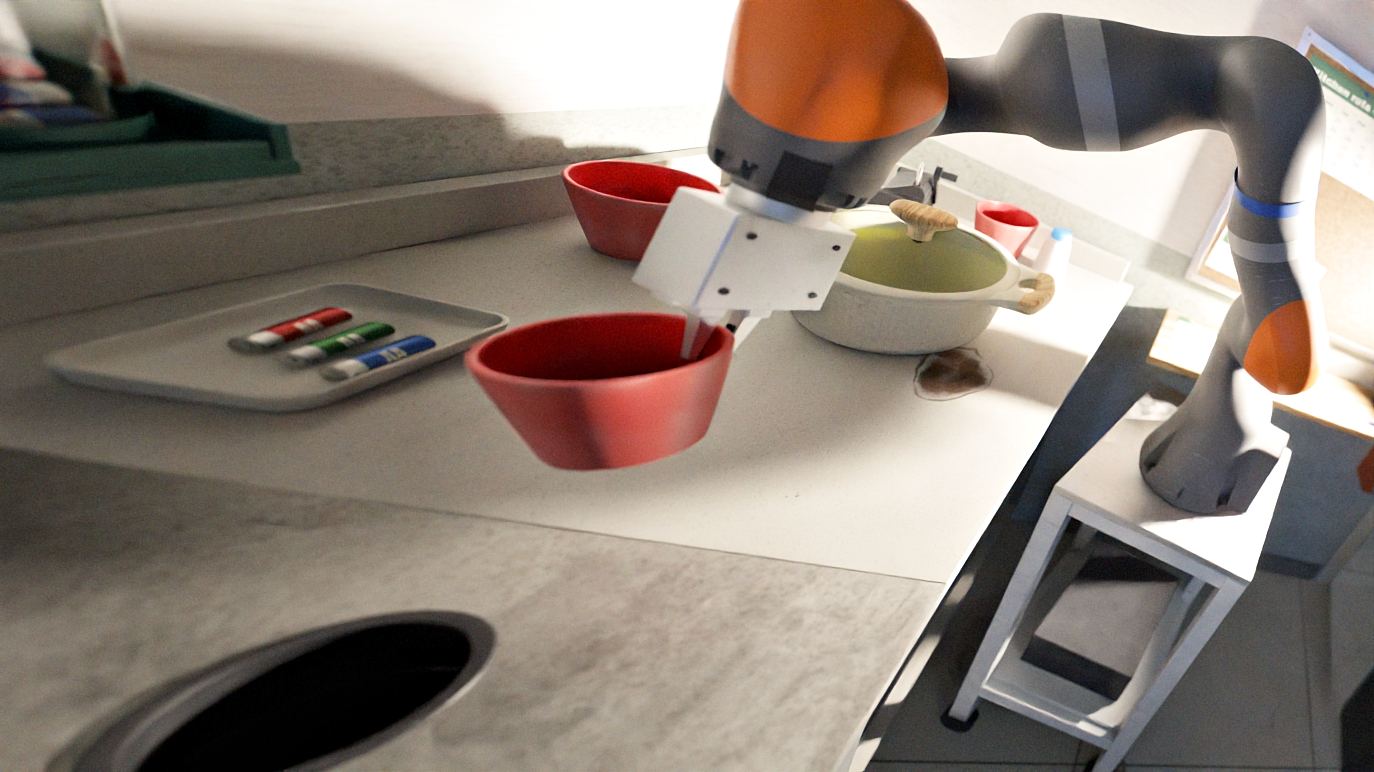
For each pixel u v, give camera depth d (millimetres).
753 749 336
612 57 561
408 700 408
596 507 391
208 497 305
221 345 354
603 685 325
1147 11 926
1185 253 1164
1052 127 462
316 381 364
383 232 446
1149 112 489
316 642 287
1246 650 1497
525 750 293
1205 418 837
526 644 323
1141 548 802
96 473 292
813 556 438
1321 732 1416
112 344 322
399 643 310
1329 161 1109
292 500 320
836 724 365
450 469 366
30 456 286
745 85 356
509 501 369
